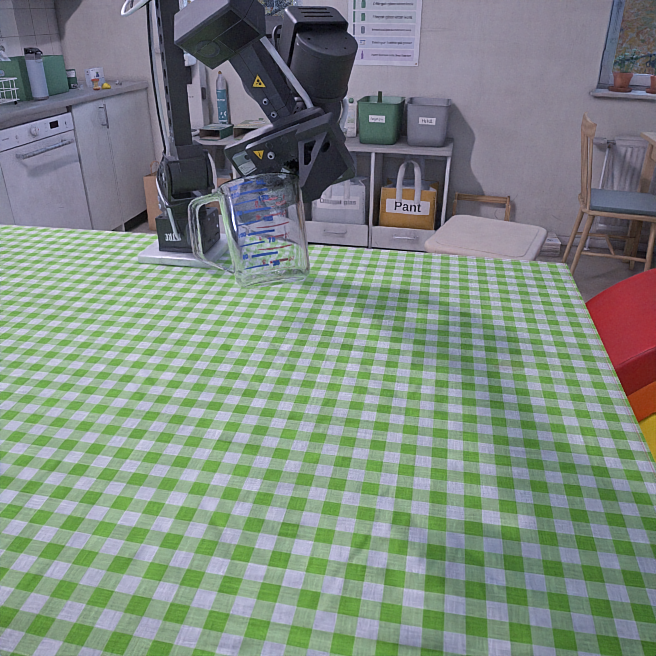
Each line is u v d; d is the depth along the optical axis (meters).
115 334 0.863
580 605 0.464
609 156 3.321
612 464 0.614
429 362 0.796
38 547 0.515
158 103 1.021
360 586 0.483
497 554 0.511
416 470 0.608
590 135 2.676
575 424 0.675
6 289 1.004
